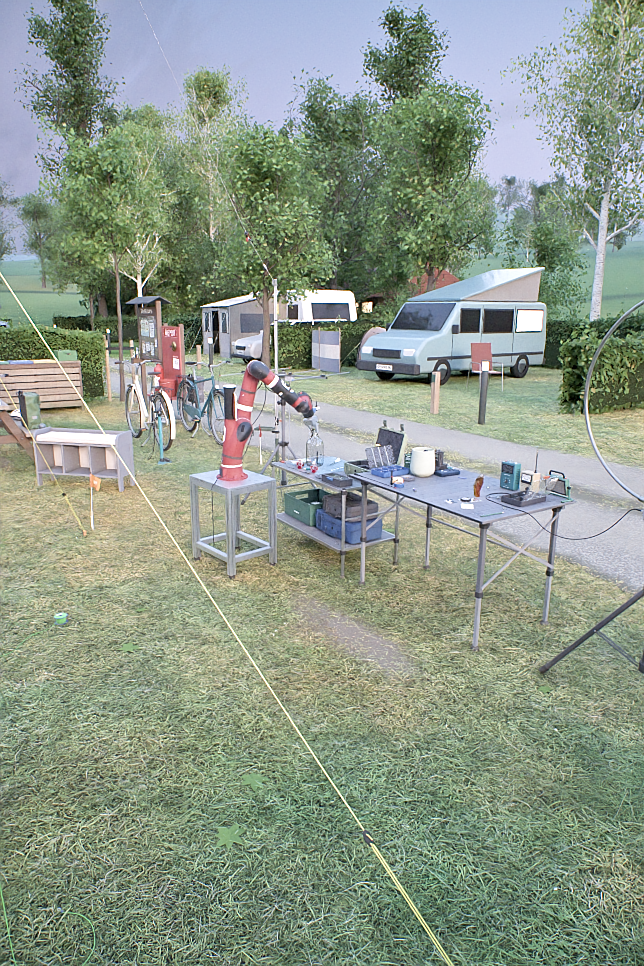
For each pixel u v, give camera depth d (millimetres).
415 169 24915
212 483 4217
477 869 2038
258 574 4327
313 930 1833
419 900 1913
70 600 3917
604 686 3045
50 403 11053
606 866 2041
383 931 1830
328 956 1759
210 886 1971
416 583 4183
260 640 3455
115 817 2237
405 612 3746
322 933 1824
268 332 19297
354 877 2006
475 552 4748
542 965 1730
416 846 2119
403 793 2328
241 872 2021
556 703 2905
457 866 2041
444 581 4235
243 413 4426
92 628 3560
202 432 9391
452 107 22940
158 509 5710
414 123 24108
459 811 2261
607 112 18682
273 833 2157
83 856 2075
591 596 4021
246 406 4420
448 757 2553
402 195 24760
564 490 3437
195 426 9169
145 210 11638
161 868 2026
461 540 4996
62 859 2062
